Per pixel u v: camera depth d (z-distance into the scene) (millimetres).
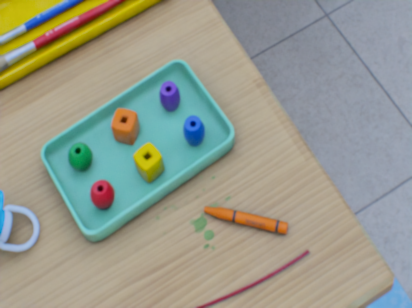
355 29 1442
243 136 687
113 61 739
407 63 1396
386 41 1423
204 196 663
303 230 640
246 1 1496
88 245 650
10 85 736
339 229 637
